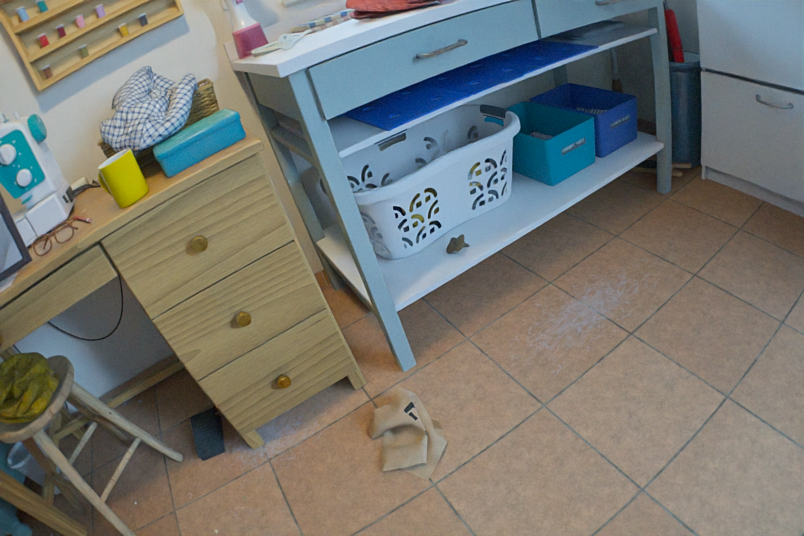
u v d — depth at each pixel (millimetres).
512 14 1003
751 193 1508
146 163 1026
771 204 1436
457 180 1322
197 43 1190
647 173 1822
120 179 767
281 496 1058
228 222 912
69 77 1019
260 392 1115
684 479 824
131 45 1086
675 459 870
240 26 1128
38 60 944
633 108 1540
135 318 1413
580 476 918
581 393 1094
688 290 1252
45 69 943
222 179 871
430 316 1473
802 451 753
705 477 808
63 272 756
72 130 1085
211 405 1379
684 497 792
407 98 1140
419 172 1195
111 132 880
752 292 1159
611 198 1740
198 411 1369
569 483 913
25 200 815
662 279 1321
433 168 1216
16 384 798
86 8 960
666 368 1070
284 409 1174
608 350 1175
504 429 1075
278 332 1075
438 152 1776
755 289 1163
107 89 1100
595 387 1095
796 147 1209
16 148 778
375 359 1380
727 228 1411
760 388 918
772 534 654
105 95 1104
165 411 1400
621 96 1594
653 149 1531
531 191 1498
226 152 871
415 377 1284
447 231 1416
